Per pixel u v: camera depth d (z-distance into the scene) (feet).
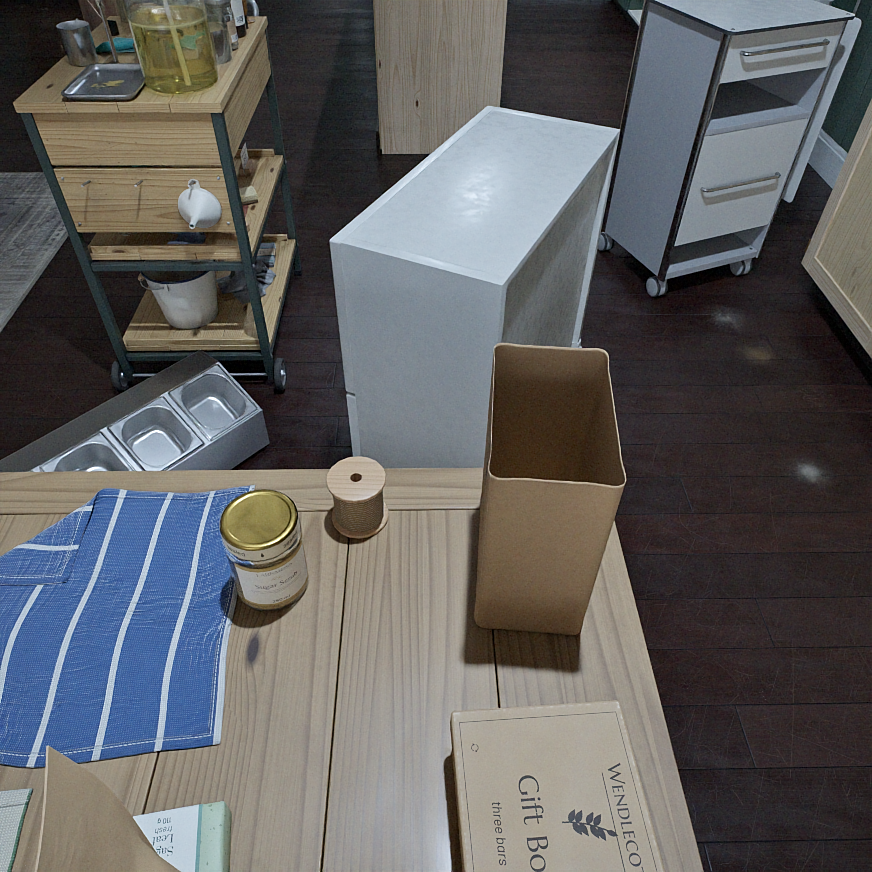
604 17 16.717
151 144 5.321
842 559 5.636
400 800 1.776
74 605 2.160
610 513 1.687
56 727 1.892
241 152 7.008
